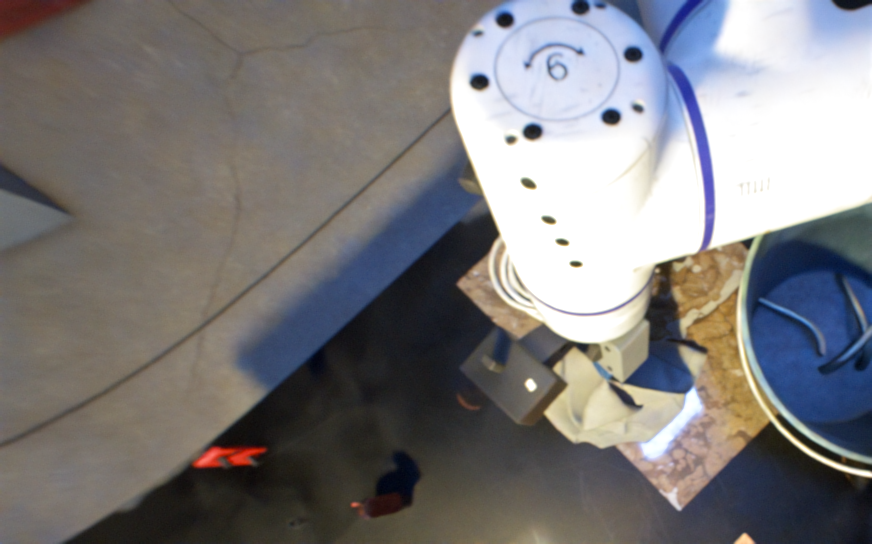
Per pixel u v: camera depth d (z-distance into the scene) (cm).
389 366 78.9
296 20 175.3
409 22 175.7
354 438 78.3
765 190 30.2
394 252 171.4
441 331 79.3
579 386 75.8
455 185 172.8
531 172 24.1
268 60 174.5
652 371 77.1
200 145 172.9
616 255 30.8
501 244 80.0
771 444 78.6
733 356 79.2
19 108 172.7
